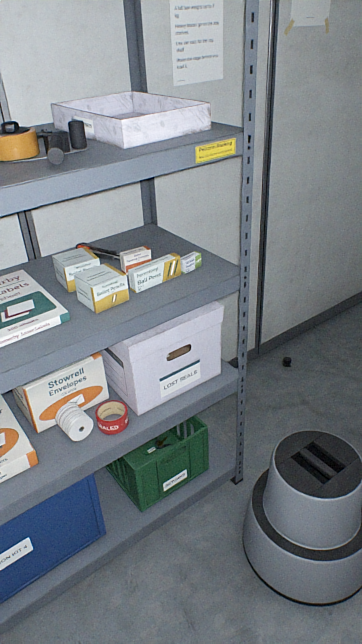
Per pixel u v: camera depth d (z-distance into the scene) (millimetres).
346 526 1384
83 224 1592
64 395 1404
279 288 2376
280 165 2025
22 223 1464
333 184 2290
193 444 1668
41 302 1233
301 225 2274
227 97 1723
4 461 1258
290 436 1511
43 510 1367
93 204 1584
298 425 2091
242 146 1175
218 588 1526
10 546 1346
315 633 1404
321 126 2075
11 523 1304
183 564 1596
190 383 1527
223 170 1852
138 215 1706
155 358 1388
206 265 1416
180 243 1556
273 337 2527
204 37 1566
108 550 1543
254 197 2012
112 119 1064
